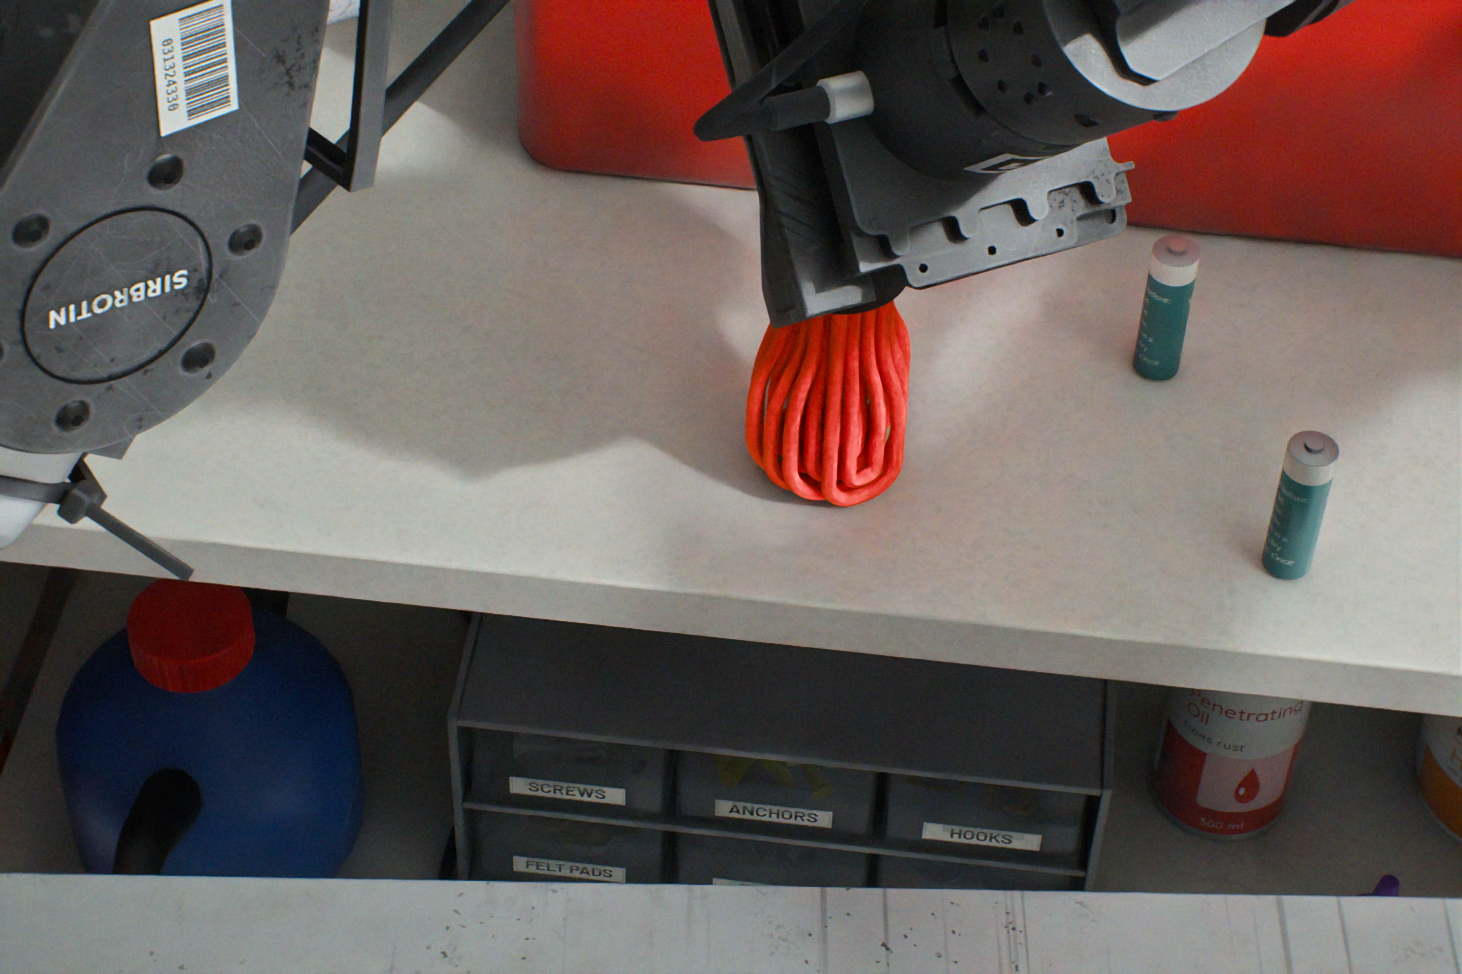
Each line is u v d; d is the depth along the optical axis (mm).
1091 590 849
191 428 885
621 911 761
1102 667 847
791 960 752
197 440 882
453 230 953
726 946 754
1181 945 758
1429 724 1315
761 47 728
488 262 942
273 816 1219
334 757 1238
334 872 1277
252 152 457
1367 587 853
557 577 847
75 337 458
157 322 467
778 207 733
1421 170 929
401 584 857
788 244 733
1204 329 929
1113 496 876
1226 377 914
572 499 869
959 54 661
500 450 882
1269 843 1325
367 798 1328
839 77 707
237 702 1213
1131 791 1344
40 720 1355
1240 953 757
